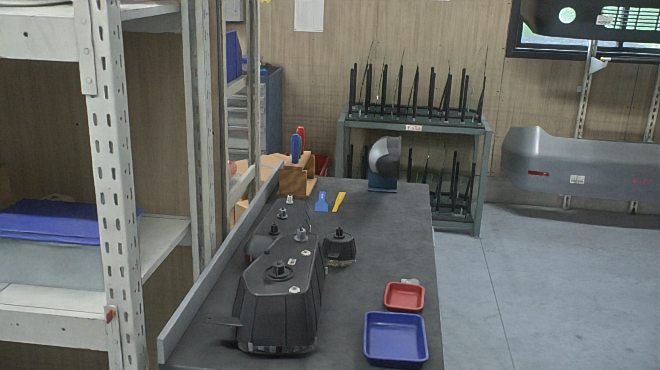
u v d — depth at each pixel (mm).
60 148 1795
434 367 1307
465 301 3269
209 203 1673
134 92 1710
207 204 1674
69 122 1764
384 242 1901
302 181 2215
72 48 1055
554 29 3927
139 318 1253
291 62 4532
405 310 1492
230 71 2000
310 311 1310
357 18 4372
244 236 1907
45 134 1786
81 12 1029
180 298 1913
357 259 1783
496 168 4604
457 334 2967
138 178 1795
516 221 4356
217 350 1339
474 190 4681
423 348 1331
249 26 2079
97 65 1059
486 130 3825
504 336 2964
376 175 2341
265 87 4145
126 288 1201
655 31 3781
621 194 4135
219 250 1672
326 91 4571
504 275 3567
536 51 4320
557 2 3827
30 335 1267
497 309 3201
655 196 4120
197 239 1713
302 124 4677
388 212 2138
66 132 1776
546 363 2768
